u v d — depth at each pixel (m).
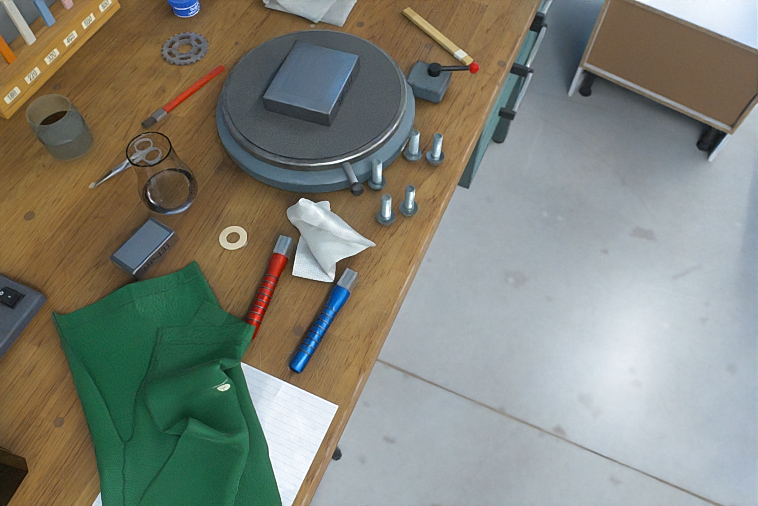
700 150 1.870
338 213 0.734
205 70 0.860
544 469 1.387
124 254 0.682
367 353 0.642
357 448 1.412
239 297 0.676
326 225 0.668
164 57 0.870
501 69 0.861
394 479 1.376
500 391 1.481
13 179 0.761
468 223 1.733
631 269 1.655
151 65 0.866
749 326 1.568
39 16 0.921
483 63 0.867
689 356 1.527
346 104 0.757
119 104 0.827
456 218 1.742
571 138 1.896
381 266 0.696
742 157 1.857
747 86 1.619
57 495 0.570
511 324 1.572
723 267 1.658
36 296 0.655
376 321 0.661
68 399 0.617
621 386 1.487
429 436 1.426
